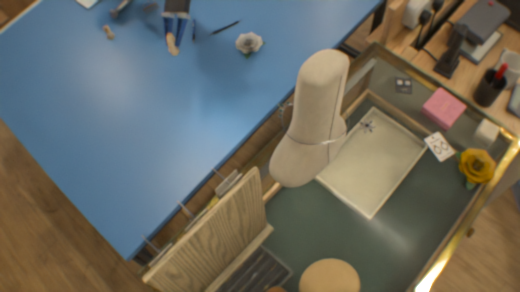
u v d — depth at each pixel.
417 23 1.158
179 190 1.260
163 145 1.336
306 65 0.702
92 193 1.271
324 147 0.903
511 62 1.083
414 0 1.109
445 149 0.993
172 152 1.322
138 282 1.825
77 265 1.872
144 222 1.218
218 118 1.370
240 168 2.061
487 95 1.029
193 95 1.420
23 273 1.861
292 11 1.581
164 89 1.440
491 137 0.953
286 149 0.908
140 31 1.584
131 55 1.527
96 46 1.565
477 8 1.112
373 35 1.218
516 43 1.185
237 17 1.582
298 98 0.753
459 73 1.139
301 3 1.600
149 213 1.231
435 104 1.021
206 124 1.362
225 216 0.667
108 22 1.625
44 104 1.450
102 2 1.689
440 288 1.733
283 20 1.560
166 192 1.259
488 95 1.027
